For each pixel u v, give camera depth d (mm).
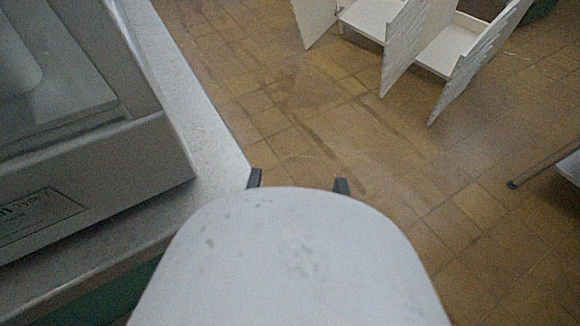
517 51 1934
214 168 260
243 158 268
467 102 1601
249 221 56
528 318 938
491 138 1434
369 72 1762
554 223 1150
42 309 199
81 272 202
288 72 1750
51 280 199
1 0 240
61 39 204
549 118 1530
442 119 1514
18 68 158
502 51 1931
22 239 182
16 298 191
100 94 167
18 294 193
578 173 1043
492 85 1700
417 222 1144
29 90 168
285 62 1815
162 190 226
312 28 1798
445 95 1169
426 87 1679
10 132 148
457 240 1100
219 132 288
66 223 194
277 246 50
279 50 1900
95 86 172
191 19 2142
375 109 1555
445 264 1043
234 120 1487
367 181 1263
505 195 1228
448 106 1578
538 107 1584
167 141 188
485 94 1647
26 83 165
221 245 52
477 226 1137
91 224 210
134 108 156
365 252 53
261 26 2093
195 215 67
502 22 992
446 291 986
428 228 1129
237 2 2328
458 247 1083
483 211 1179
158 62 361
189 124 294
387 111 1546
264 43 1950
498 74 1769
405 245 64
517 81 1728
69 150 153
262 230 54
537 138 1438
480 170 1309
